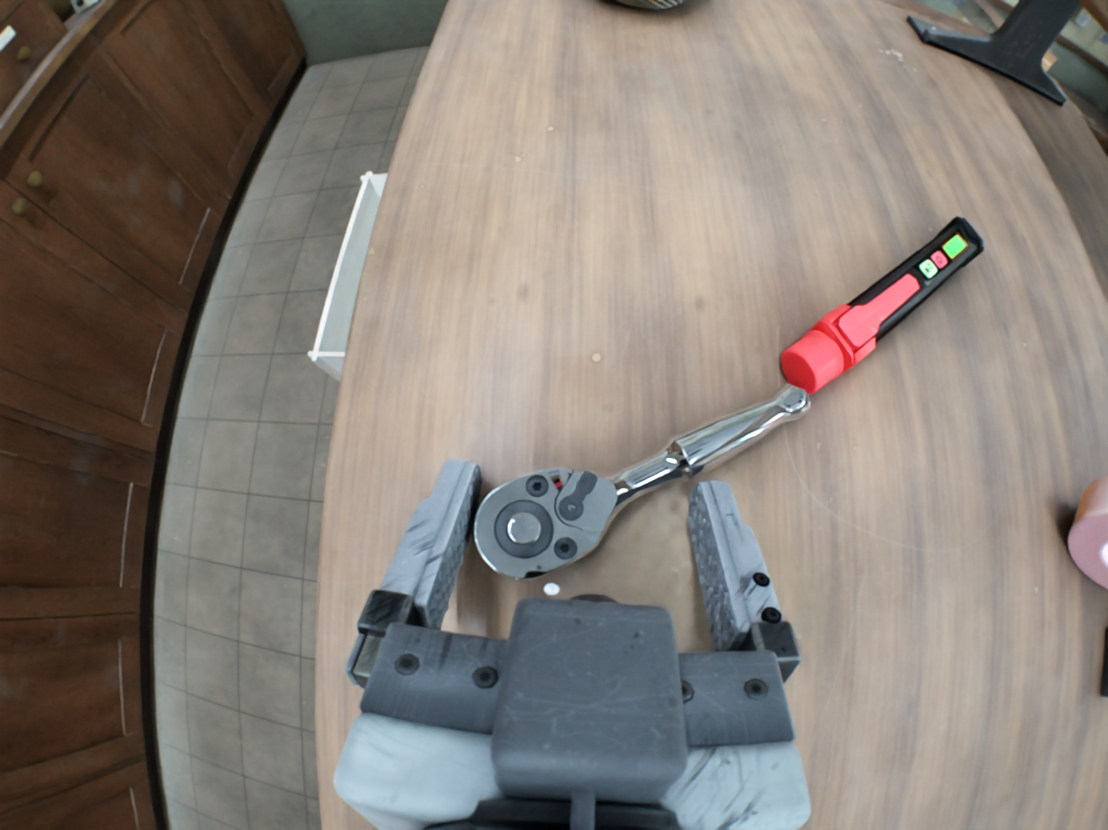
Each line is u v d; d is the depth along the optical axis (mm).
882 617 144
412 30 1489
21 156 506
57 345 703
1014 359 171
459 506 126
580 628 66
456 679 74
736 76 223
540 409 171
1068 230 196
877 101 221
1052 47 964
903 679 136
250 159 1388
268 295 1250
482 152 207
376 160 1380
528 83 222
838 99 219
